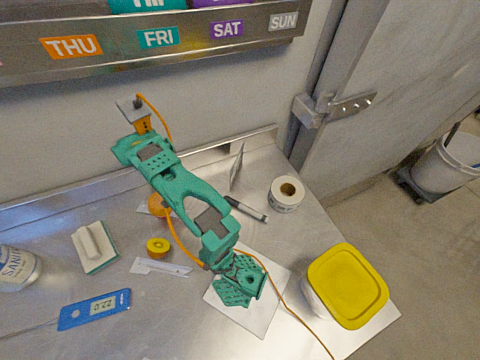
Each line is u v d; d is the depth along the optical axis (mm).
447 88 831
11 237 492
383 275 1391
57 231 506
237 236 309
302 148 753
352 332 443
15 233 497
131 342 407
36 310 424
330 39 506
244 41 386
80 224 518
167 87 423
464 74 798
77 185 496
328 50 522
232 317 424
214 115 534
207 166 641
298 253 521
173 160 299
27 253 441
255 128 645
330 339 433
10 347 394
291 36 420
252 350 414
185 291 458
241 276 399
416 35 500
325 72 546
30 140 390
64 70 305
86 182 502
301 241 538
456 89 881
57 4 276
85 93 368
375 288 387
